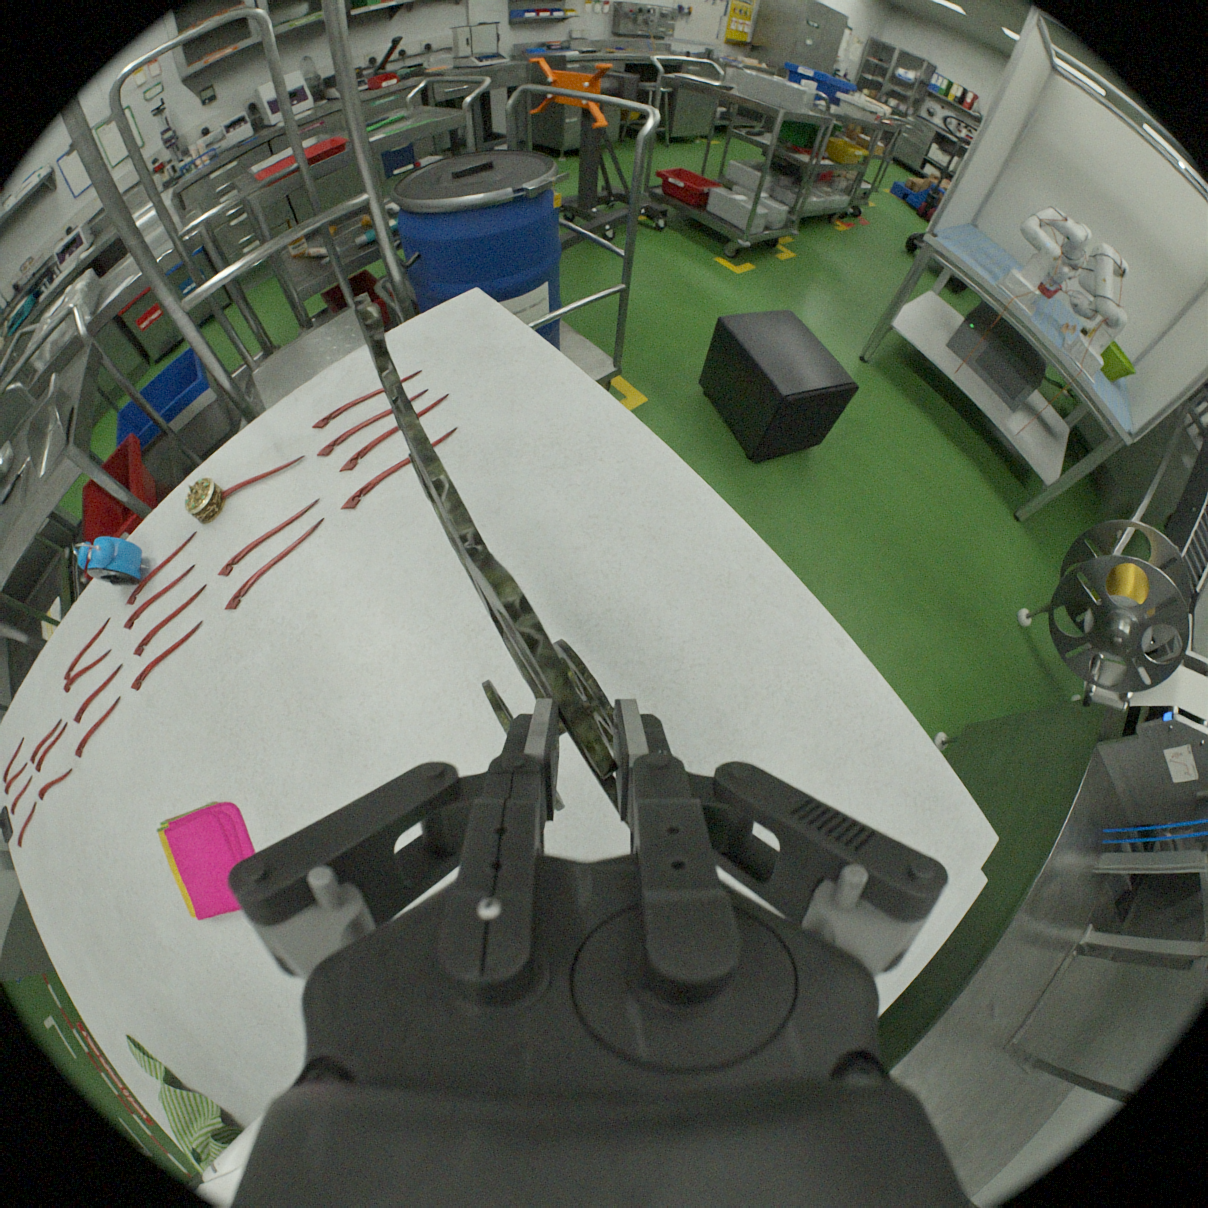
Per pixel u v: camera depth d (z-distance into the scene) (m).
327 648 0.453
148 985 0.249
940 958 0.476
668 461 0.556
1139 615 0.373
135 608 0.442
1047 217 0.688
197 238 0.579
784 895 0.080
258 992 0.296
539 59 1.014
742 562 0.516
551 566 0.500
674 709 0.456
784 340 1.191
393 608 0.473
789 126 1.666
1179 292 0.510
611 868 0.072
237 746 0.403
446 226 0.711
